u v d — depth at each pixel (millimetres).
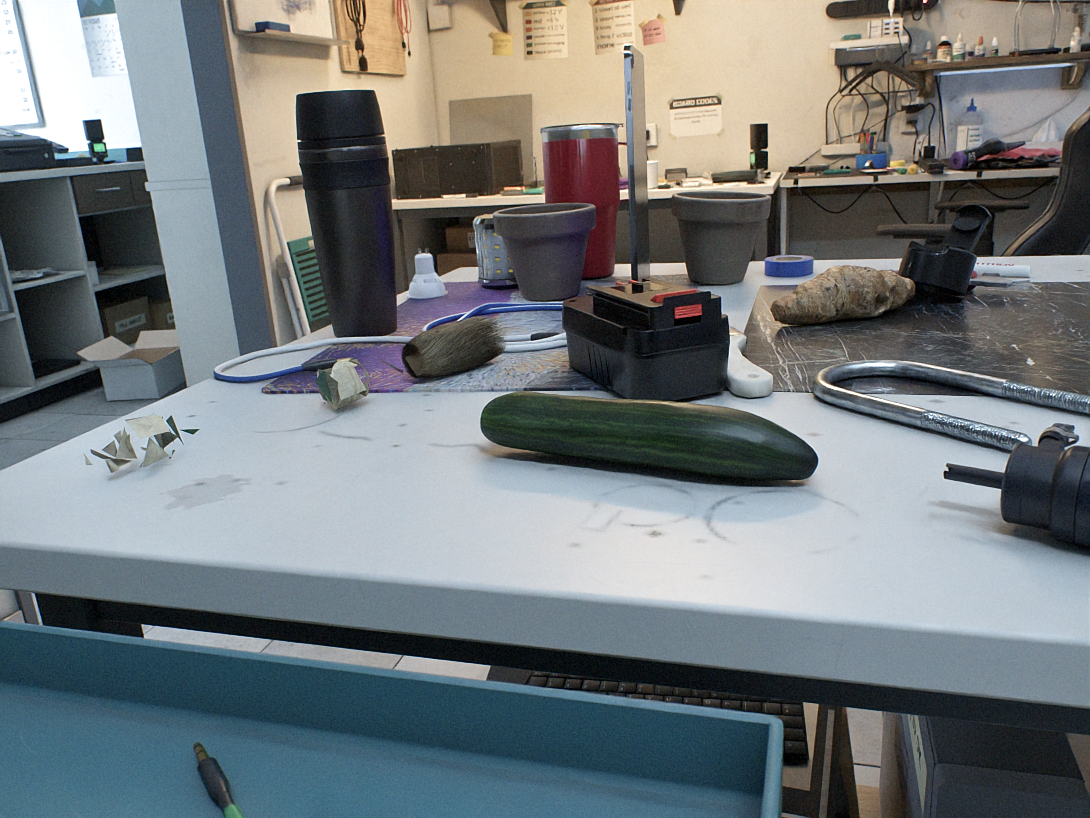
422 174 3424
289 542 448
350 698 316
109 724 341
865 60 3412
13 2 4375
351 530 457
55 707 354
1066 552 387
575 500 475
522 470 522
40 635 352
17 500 528
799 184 3186
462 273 1257
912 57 3331
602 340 640
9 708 355
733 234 1008
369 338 856
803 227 3664
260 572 426
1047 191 3375
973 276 911
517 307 955
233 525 473
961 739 685
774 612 358
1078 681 330
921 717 738
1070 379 617
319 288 2932
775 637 360
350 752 317
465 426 606
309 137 816
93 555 455
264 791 300
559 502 474
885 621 346
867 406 569
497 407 534
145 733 334
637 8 3590
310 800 295
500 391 681
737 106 3595
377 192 841
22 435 3402
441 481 513
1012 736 685
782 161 3610
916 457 502
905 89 3405
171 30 2676
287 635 507
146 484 539
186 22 2543
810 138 3554
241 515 485
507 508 471
